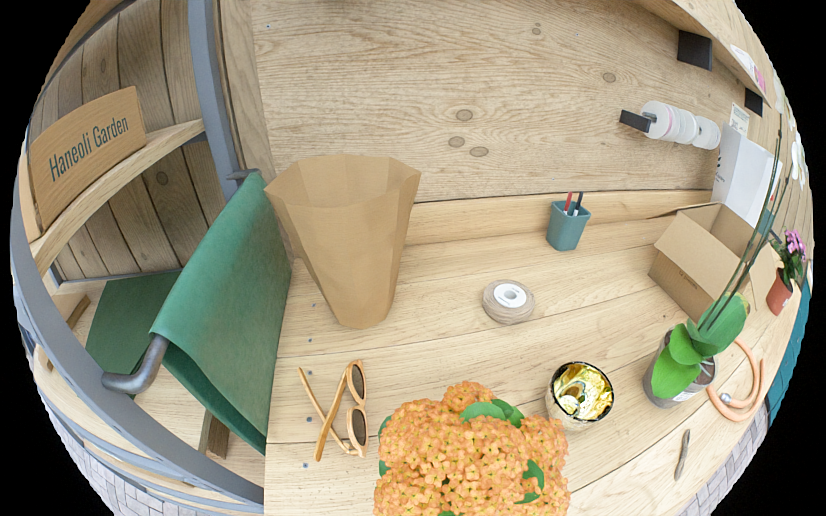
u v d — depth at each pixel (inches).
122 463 14.84
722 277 14.16
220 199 22.42
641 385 14.29
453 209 25.66
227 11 14.47
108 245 21.57
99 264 22.36
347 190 19.33
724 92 22.97
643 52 19.97
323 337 18.52
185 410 13.05
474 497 5.31
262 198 18.14
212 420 20.93
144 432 6.80
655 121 21.77
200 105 16.13
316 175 17.88
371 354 17.53
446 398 8.60
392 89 19.80
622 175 28.02
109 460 14.61
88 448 13.48
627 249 26.32
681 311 18.83
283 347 17.68
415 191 16.30
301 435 13.02
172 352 9.07
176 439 8.60
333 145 21.37
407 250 26.48
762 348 12.89
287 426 13.36
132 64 13.93
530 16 17.79
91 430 8.86
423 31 17.71
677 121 19.97
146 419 7.23
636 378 14.77
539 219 28.16
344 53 17.71
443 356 17.41
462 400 8.18
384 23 16.98
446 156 23.61
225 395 9.96
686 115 20.85
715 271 14.81
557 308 20.34
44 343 3.07
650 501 8.09
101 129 7.95
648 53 20.03
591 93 22.11
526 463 6.08
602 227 29.84
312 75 18.13
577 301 20.81
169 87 16.22
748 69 15.54
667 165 28.43
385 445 7.10
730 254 13.94
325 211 12.30
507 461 5.72
